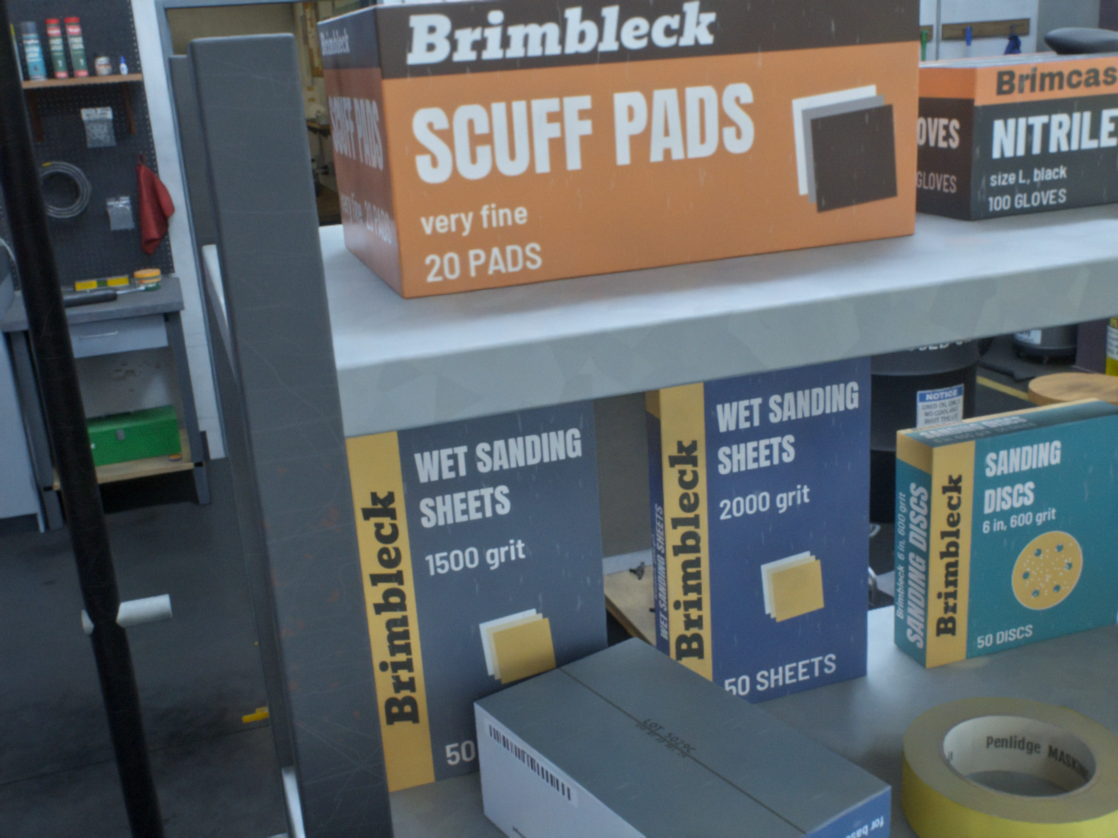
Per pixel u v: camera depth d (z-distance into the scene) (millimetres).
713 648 763
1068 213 567
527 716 648
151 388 5592
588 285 474
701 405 713
